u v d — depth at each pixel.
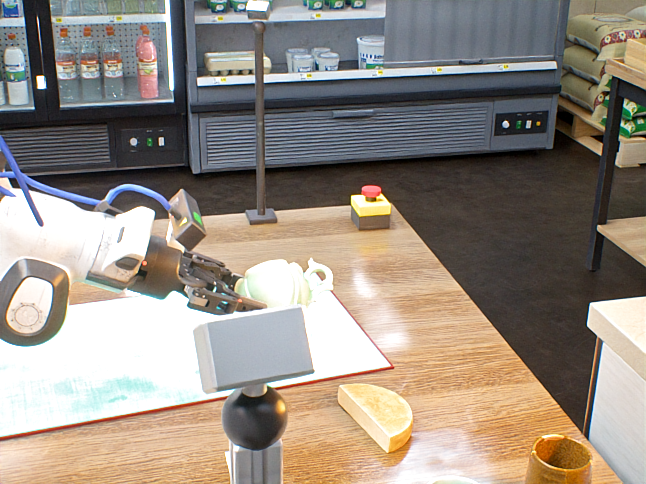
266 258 1.825
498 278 3.548
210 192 4.352
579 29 5.178
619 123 3.375
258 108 1.905
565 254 3.761
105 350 1.486
